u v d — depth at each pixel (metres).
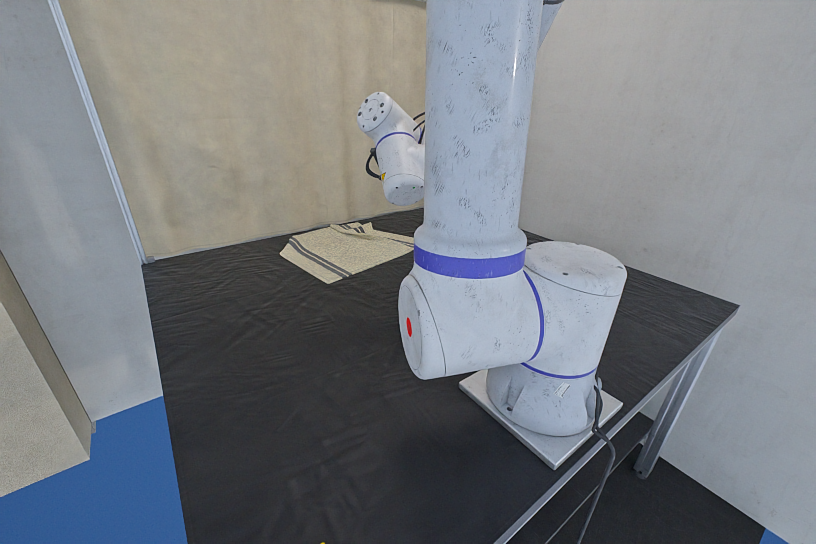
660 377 0.756
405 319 0.557
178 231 1.244
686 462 1.360
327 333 0.866
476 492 0.529
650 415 1.423
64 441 1.300
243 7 1.117
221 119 1.194
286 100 1.281
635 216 1.284
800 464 1.096
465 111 0.397
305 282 1.093
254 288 1.053
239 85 1.190
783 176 0.971
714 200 1.098
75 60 0.926
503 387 0.634
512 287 0.475
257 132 1.270
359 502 0.513
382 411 0.658
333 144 1.439
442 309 0.473
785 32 0.908
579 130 1.366
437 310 0.472
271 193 1.376
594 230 1.415
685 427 1.330
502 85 0.386
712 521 1.224
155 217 1.179
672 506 1.264
